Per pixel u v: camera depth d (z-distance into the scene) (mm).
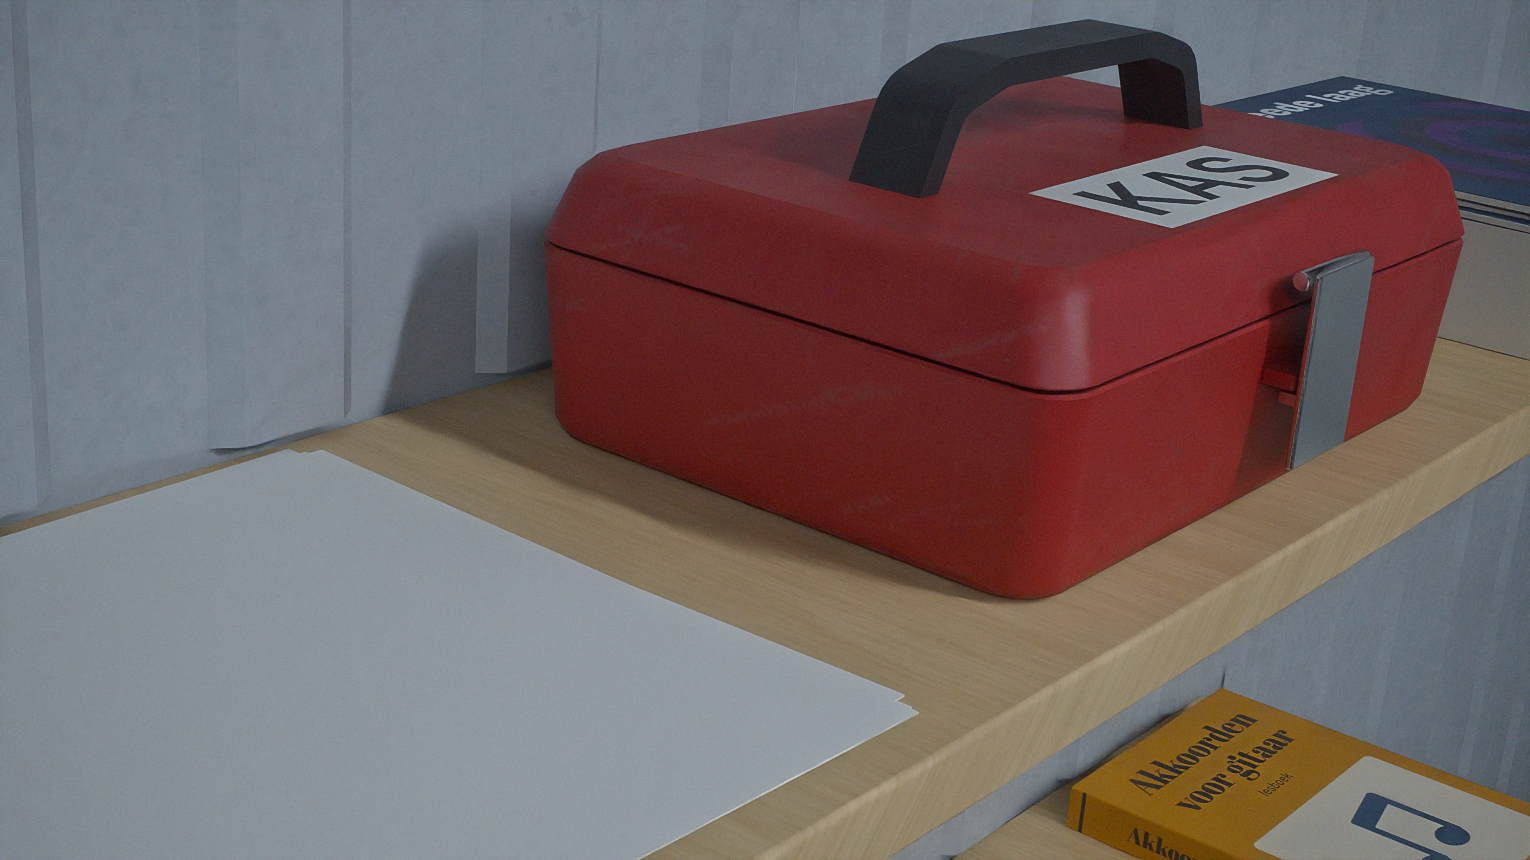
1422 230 661
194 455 594
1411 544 1363
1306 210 608
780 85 739
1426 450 672
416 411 645
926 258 535
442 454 614
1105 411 528
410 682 478
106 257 552
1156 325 541
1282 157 659
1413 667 1449
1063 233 555
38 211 533
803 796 446
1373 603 1355
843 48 771
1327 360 595
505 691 477
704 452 592
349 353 624
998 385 521
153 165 556
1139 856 1010
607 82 680
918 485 546
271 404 601
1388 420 697
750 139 634
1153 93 689
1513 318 769
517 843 418
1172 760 1058
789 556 562
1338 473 648
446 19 621
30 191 528
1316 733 1095
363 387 634
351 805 428
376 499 575
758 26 722
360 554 541
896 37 789
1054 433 519
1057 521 531
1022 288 519
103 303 556
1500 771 1679
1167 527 581
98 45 534
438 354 655
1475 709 1575
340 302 611
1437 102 933
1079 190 599
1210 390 572
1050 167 625
